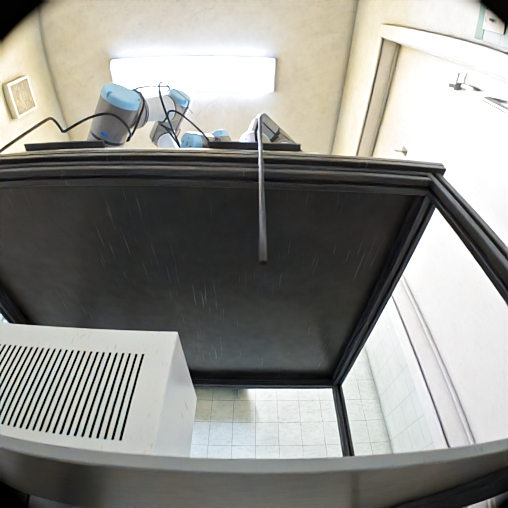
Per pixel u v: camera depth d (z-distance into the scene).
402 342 1.249
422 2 1.037
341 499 0.375
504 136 0.813
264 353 1.007
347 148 2.119
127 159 0.525
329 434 1.352
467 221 0.429
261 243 0.262
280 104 2.282
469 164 0.985
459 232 0.448
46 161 0.520
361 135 1.835
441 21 0.937
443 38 0.913
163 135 0.870
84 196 0.576
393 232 0.648
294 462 0.222
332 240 0.663
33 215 0.603
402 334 1.253
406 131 1.431
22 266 0.710
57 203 0.585
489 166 0.887
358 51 1.835
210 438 1.322
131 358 0.423
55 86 2.109
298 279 0.751
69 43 1.903
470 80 0.941
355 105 1.934
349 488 0.293
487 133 0.886
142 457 0.219
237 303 0.816
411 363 1.166
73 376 0.395
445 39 0.903
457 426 0.942
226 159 0.530
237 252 0.685
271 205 0.598
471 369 0.953
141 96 0.675
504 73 0.665
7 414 0.345
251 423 1.381
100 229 0.634
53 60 1.972
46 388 0.378
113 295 0.789
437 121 1.165
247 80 2.082
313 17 1.862
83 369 0.404
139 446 0.337
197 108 2.293
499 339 0.837
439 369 1.106
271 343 0.962
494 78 0.823
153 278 0.743
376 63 1.521
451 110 1.067
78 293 0.783
